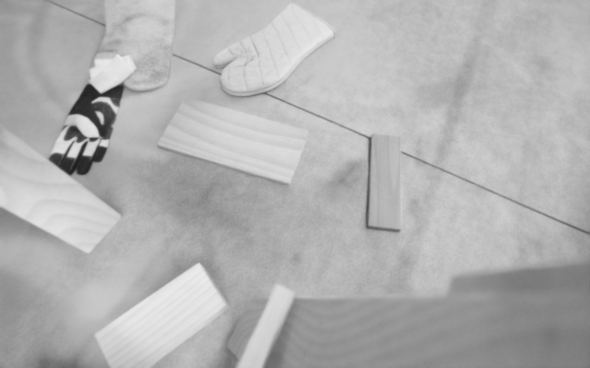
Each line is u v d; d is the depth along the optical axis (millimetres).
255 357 281
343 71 839
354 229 656
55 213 545
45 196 524
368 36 900
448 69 858
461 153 745
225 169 704
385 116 782
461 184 710
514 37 922
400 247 644
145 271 605
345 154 731
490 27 937
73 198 561
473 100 815
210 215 658
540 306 107
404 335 161
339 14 935
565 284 107
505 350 110
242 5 936
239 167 693
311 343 254
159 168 699
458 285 153
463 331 130
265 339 288
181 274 606
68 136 710
